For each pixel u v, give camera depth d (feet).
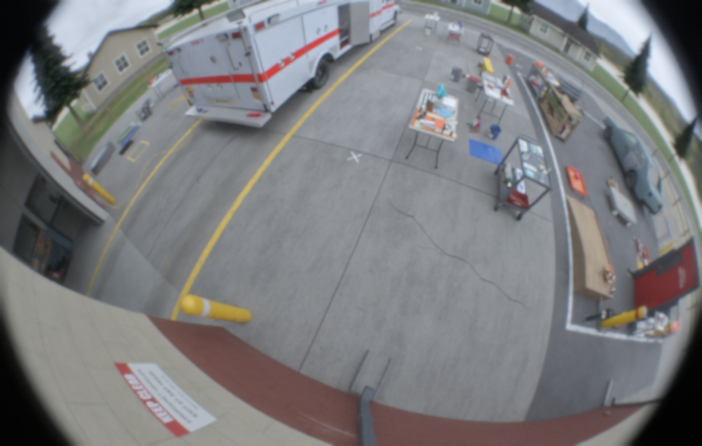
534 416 4.366
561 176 10.409
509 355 6.114
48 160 3.710
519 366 5.795
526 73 19.226
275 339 6.946
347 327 7.175
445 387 5.867
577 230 7.895
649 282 4.290
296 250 8.629
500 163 9.708
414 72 15.968
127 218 9.655
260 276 8.113
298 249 8.648
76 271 7.538
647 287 4.372
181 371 2.618
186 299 4.270
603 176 10.652
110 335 1.822
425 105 9.356
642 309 2.902
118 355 1.608
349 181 10.205
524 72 19.295
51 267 5.870
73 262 7.856
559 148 11.816
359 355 6.675
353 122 12.356
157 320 3.833
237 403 2.723
